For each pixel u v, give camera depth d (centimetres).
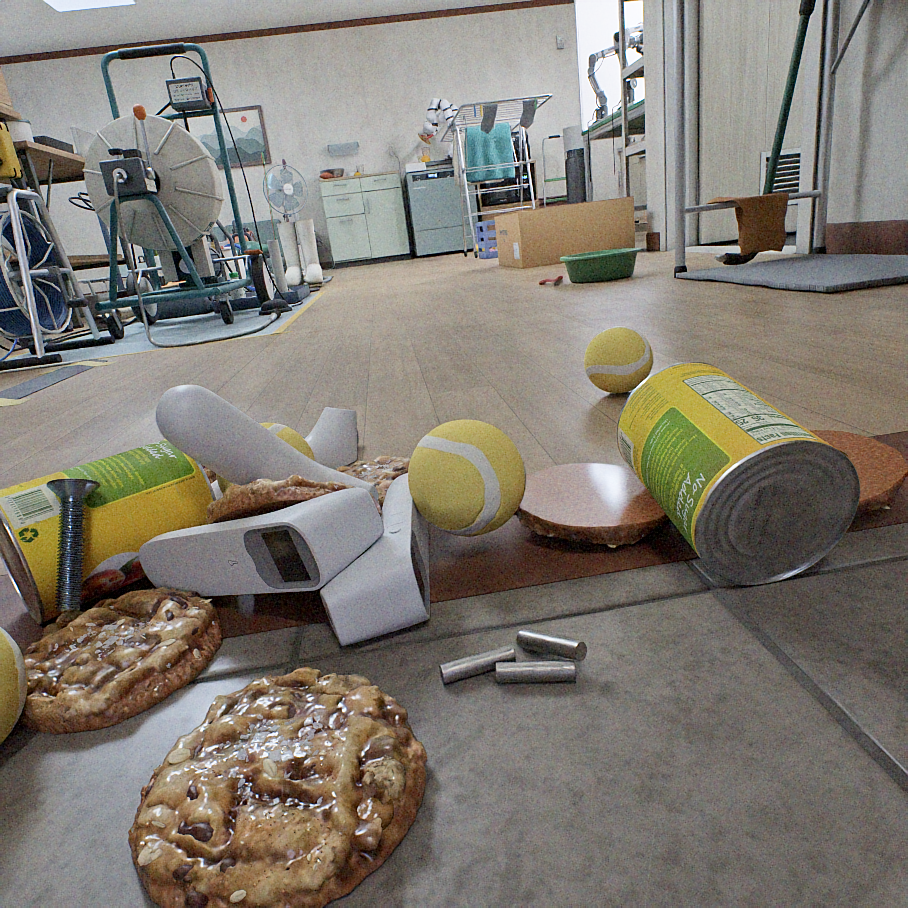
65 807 22.3
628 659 26.0
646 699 23.8
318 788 19.7
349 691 24.0
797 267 143.8
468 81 657.2
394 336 125.4
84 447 71.2
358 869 18.2
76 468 35.8
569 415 59.7
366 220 645.0
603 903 16.9
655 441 32.2
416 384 80.9
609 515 34.6
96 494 34.3
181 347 153.5
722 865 17.5
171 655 28.2
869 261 137.9
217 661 29.4
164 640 29.1
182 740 22.5
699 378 33.3
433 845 19.1
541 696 24.6
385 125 661.4
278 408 77.7
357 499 30.3
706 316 102.3
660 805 19.5
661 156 259.0
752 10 238.2
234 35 619.1
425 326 134.0
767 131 252.3
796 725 21.7
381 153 669.2
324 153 663.2
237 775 20.7
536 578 32.9
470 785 21.1
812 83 167.6
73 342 182.4
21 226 157.8
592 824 19.1
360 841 18.2
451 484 33.0
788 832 18.1
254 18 589.0
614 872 17.7
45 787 23.3
